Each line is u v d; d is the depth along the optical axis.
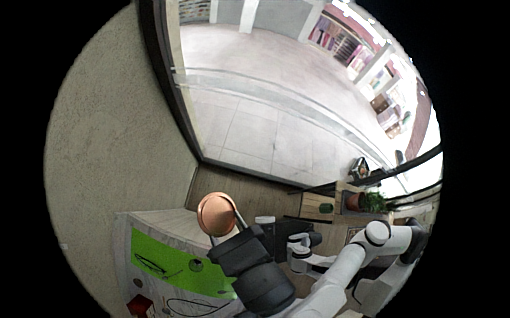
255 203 1.292
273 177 1.275
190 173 1.113
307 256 0.573
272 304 0.089
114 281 0.128
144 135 0.379
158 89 0.353
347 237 1.311
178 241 0.331
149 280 0.247
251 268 0.154
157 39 0.155
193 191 1.230
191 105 0.709
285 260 0.994
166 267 0.288
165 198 0.690
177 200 0.912
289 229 1.096
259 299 0.100
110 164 0.232
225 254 0.185
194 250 0.332
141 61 0.193
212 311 0.247
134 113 0.284
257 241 0.192
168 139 0.579
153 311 0.155
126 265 0.238
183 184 0.987
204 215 0.239
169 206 0.769
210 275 0.310
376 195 0.385
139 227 0.313
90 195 0.147
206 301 0.265
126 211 0.326
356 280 0.205
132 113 0.274
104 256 0.145
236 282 0.132
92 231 0.128
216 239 0.238
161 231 0.334
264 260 0.171
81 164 0.112
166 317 0.170
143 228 0.316
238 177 1.344
